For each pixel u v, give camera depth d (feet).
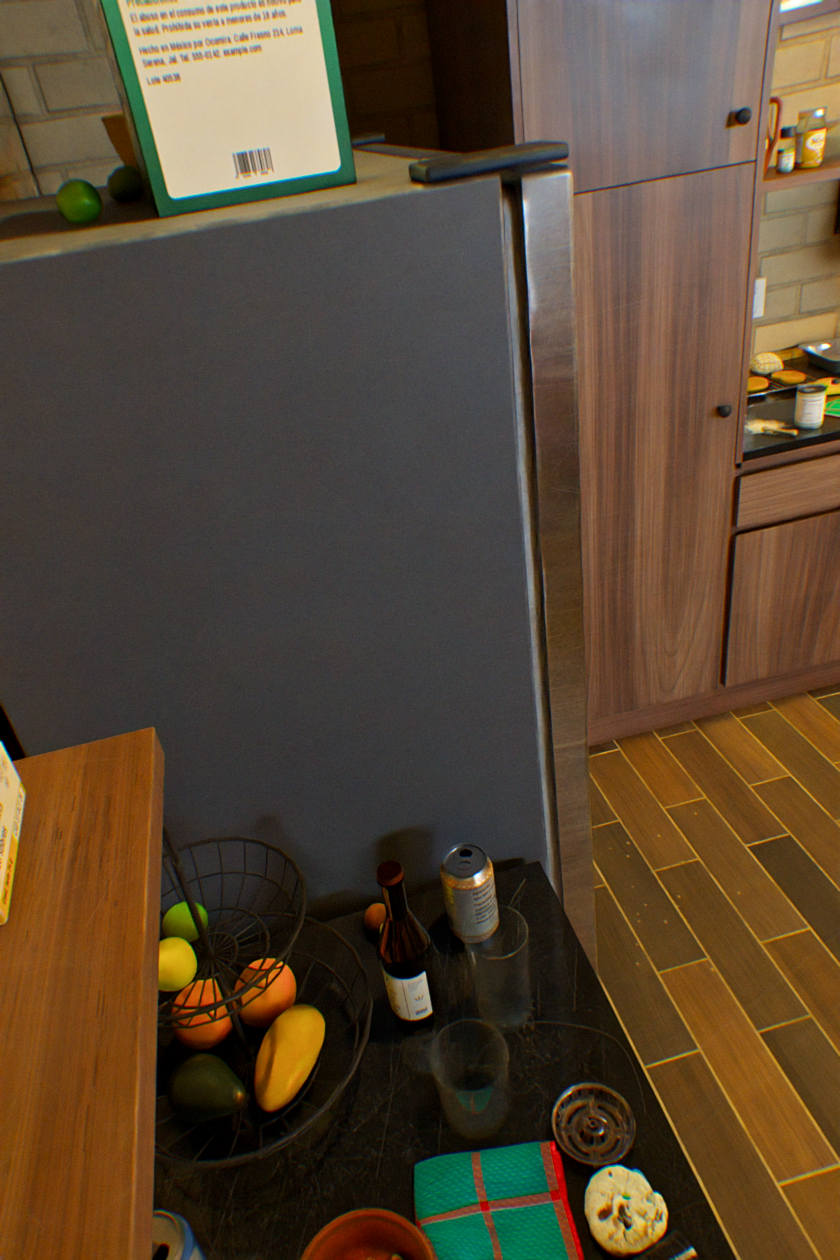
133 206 3.381
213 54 2.636
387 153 4.264
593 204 6.354
